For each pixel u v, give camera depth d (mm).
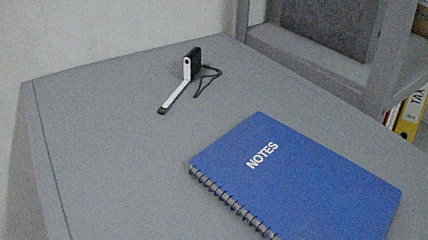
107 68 552
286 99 485
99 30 557
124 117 432
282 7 750
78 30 534
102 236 280
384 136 415
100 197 316
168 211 305
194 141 393
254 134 389
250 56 616
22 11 461
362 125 435
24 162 575
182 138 398
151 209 306
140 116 435
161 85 509
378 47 457
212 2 678
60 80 512
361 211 296
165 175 344
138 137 397
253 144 373
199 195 322
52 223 287
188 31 674
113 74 534
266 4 780
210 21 698
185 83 509
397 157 381
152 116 436
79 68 549
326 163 350
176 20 644
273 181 325
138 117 433
